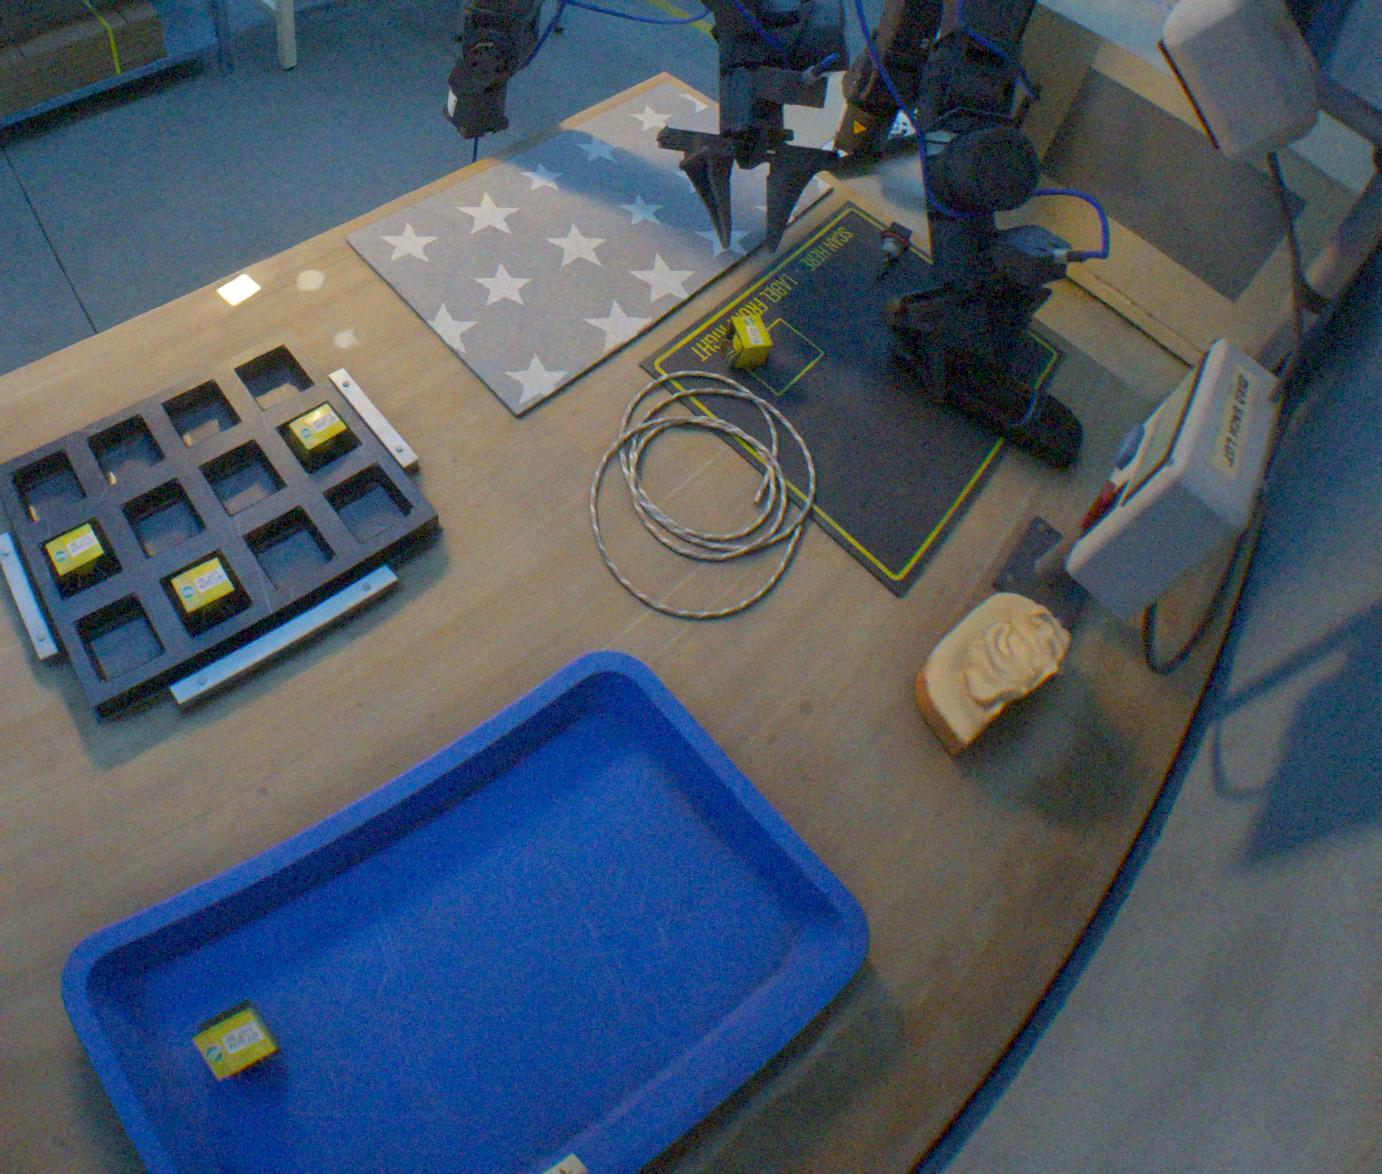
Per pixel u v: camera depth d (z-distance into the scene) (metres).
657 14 2.698
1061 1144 0.150
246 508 0.540
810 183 0.805
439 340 0.678
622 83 2.379
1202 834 0.253
